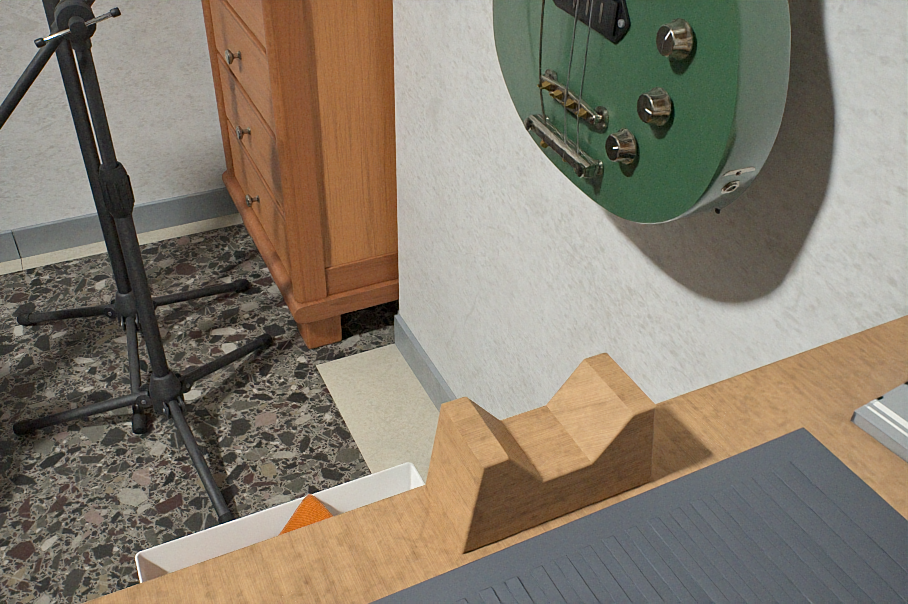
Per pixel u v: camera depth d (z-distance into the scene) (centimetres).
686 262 76.7
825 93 58.0
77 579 120.4
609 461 37.2
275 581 35.0
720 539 36.8
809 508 38.3
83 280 178.5
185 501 132.2
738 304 71.6
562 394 39.0
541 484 35.9
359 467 138.7
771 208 65.3
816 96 58.7
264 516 106.6
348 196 145.5
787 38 50.5
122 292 153.9
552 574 35.2
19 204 179.0
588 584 34.8
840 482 39.6
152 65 175.3
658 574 35.3
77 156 178.8
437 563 35.9
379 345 163.7
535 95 72.6
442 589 34.5
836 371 46.4
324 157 139.3
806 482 39.5
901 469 40.7
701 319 76.7
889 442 41.6
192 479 135.8
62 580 120.2
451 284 131.9
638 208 62.1
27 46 162.9
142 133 182.2
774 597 34.4
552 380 107.7
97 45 168.4
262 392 152.4
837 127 57.7
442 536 37.0
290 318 169.8
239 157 177.8
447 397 143.1
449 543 36.7
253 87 147.2
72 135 176.0
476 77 106.4
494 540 36.7
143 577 100.4
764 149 53.6
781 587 34.9
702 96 52.8
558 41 67.1
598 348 95.0
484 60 103.3
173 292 175.9
